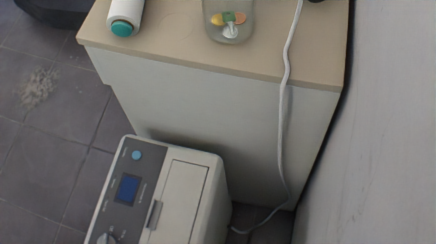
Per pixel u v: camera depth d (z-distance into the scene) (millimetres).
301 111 682
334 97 631
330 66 629
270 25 680
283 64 629
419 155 247
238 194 1145
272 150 833
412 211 231
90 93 1453
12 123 1337
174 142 909
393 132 324
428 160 228
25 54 1550
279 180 977
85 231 1107
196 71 647
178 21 679
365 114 463
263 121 736
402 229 239
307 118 698
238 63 628
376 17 505
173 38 655
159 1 707
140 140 812
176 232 686
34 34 1622
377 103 410
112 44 642
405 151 279
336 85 606
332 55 643
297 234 1029
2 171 1205
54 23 1575
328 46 654
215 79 654
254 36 664
